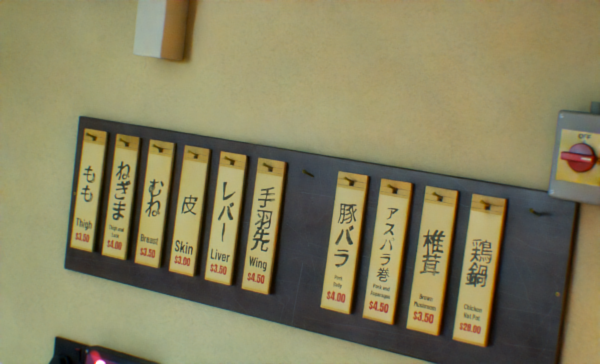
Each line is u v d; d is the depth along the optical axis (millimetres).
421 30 2204
